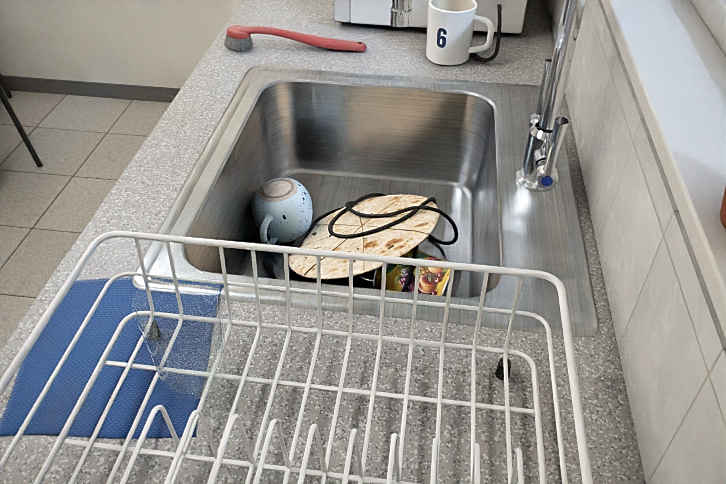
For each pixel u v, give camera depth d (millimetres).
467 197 1147
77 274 574
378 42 1215
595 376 650
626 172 703
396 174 1182
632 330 636
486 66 1147
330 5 1344
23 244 2160
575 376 494
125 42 2703
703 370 474
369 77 1106
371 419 611
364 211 1054
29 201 2331
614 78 786
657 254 588
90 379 612
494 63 1156
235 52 1179
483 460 581
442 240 1061
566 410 620
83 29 2690
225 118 1002
